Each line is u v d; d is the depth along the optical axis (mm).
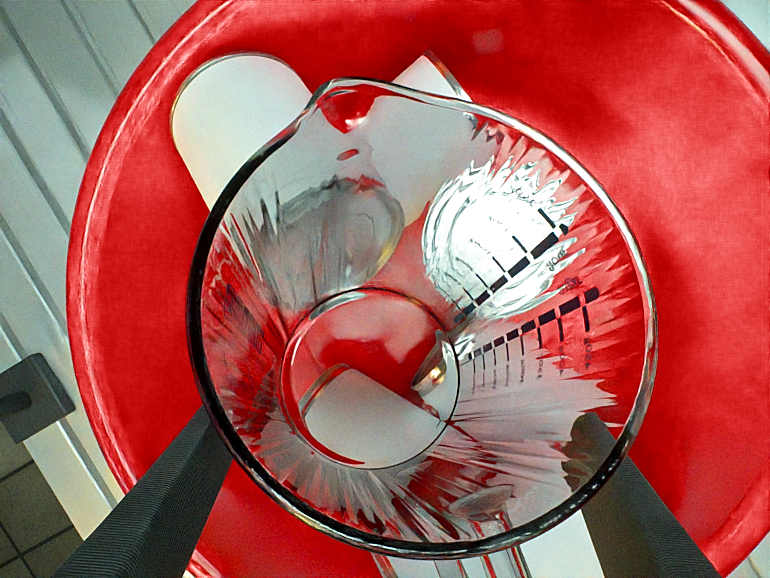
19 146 395
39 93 380
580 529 208
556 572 200
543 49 269
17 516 1243
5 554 1259
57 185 387
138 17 367
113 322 258
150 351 283
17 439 402
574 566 203
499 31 266
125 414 257
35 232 393
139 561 62
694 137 243
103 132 232
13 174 390
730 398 250
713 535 227
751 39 198
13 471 1230
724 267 258
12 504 1240
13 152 388
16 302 402
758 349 238
